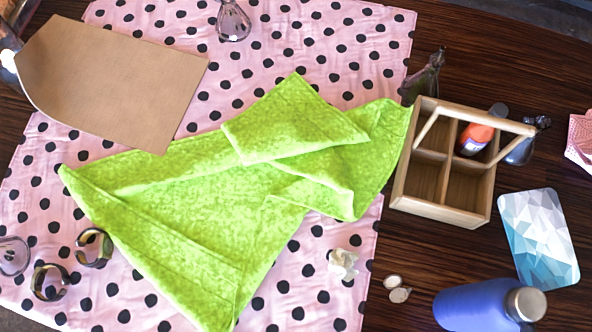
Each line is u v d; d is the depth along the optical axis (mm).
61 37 882
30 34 895
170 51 872
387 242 745
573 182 787
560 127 827
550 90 856
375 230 751
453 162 749
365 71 865
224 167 773
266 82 854
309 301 708
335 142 777
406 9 921
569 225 758
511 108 840
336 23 905
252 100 839
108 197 748
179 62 863
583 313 703
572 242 747
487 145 772
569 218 762
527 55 885
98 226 727
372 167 788
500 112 649
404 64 871
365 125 813
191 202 762
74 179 757
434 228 754
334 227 752
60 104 825
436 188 759
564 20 2057
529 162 800
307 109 827
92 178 776
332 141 776
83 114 820
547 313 704
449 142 754
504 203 768
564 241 744
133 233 734
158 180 757
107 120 816
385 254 737
